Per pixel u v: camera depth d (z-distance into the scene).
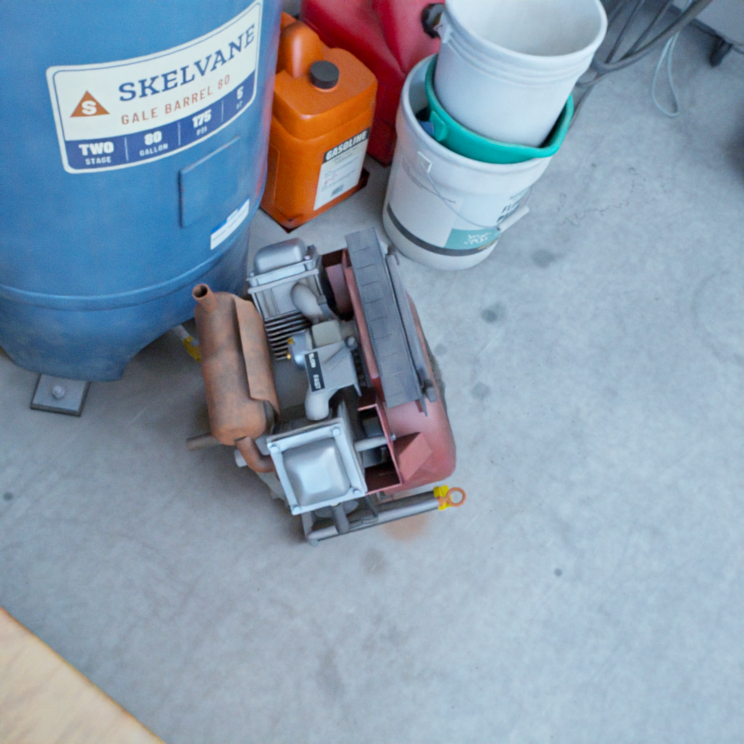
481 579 1.559
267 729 1.379
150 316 1.473
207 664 1.412
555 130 1.619
